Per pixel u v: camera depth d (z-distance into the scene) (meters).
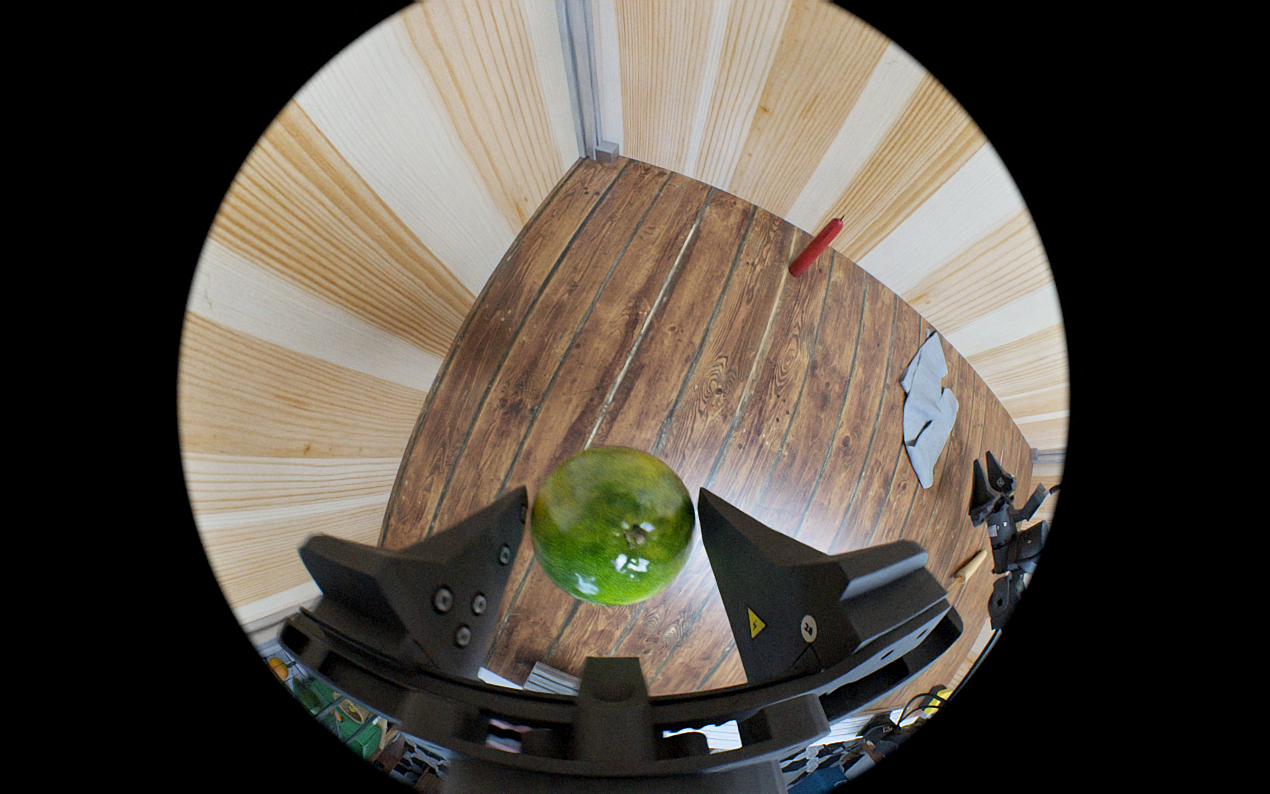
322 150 0.099
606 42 0.220
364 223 0.177
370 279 0.214
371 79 0.091
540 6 0.142
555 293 0.395
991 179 0.111
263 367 0.131
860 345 0.382
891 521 0.344
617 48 0.227
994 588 0.169
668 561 0.100
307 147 0.086
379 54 0.077
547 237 0.408
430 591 0.054
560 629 0.335
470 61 0.150
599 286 0.395
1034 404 0.265
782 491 0.357
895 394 0.371
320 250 0.148
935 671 0.274
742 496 0.357
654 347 0.383
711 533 0.104
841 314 0.388
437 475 0.364
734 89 0.238
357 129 0.114
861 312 0.389
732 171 0.373
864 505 0.350
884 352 0.380
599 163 0.429
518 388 0.378
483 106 0.208
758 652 0.066
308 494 0.206
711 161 0.372
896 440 0.361
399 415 0.335
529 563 0.348
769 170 0.337
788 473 0.360
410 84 0.123
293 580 0.179
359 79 0.082
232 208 0.055
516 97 0.234
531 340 0.386
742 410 0.371
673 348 0.383
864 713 0.272
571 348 0.384
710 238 0.405
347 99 0.087
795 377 0.376
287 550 0.174
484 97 0.199
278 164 0.072
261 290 0.109
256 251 0.091
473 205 0.293
